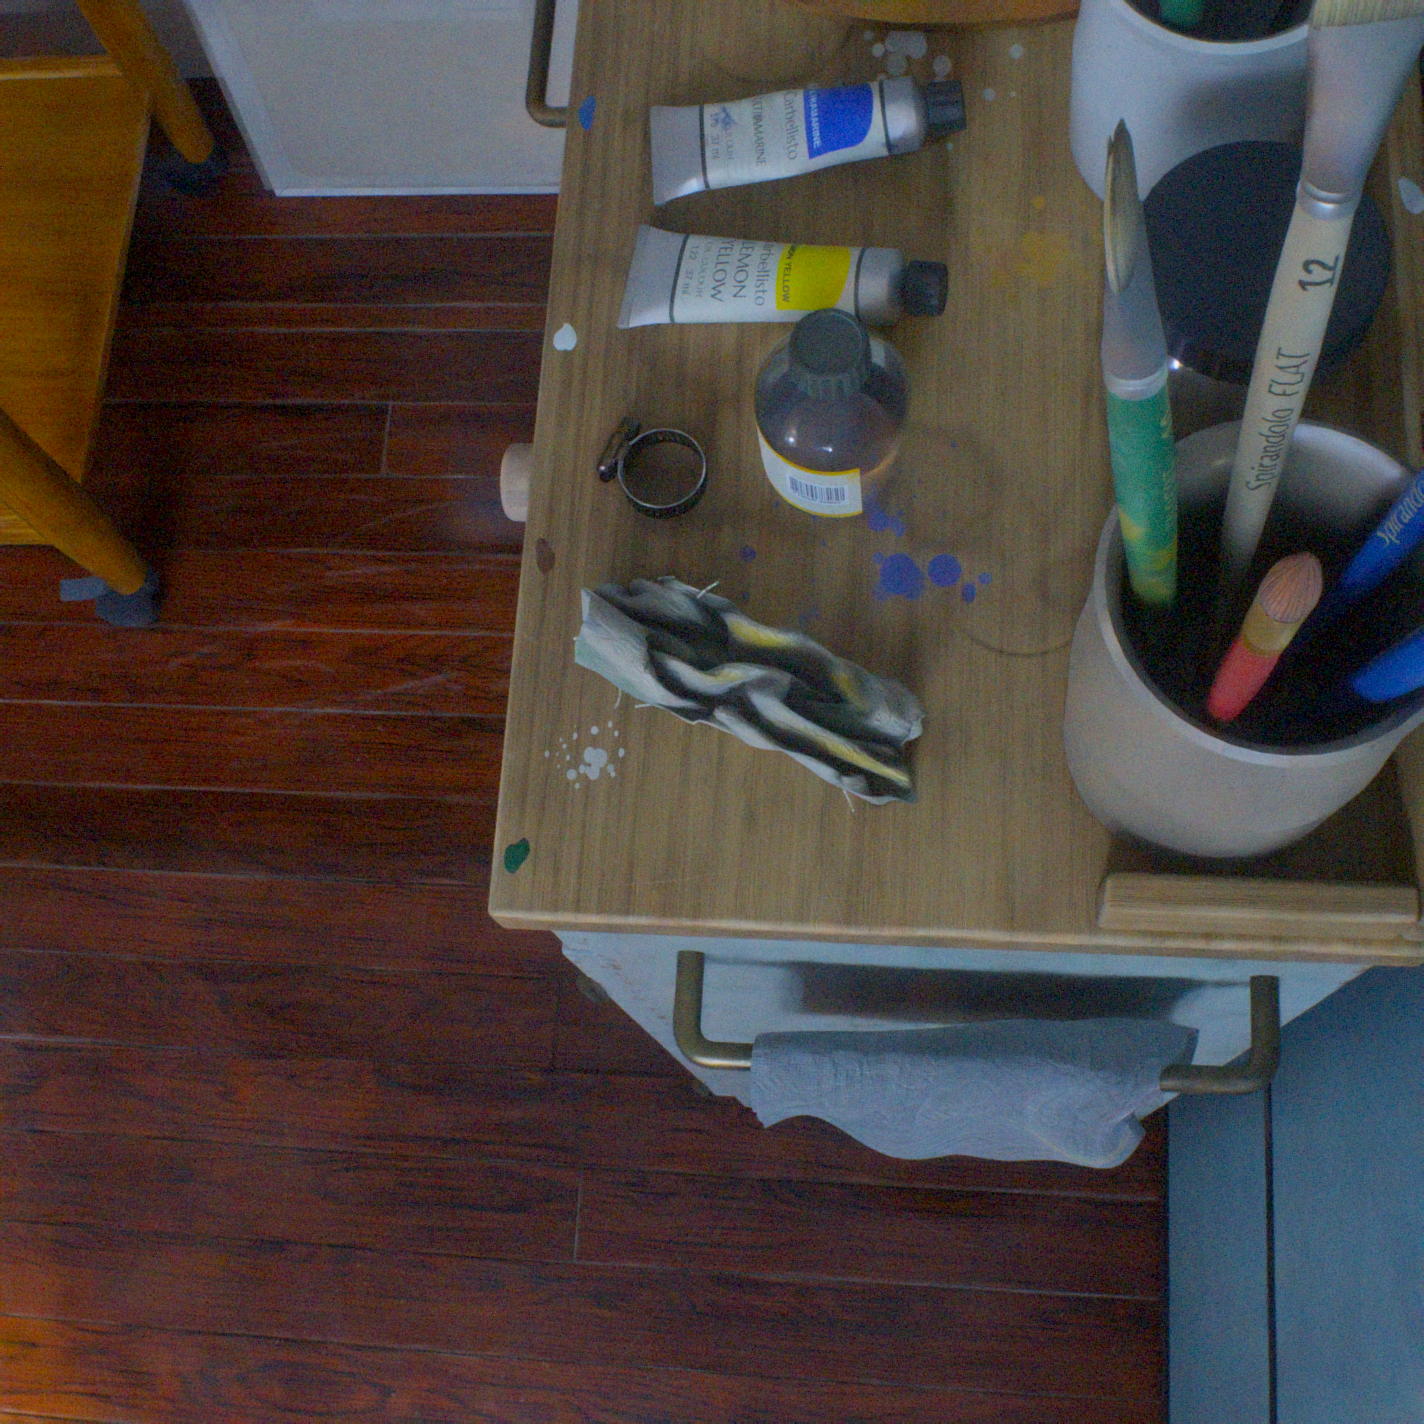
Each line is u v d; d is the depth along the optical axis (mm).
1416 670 402
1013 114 637
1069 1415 1244
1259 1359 903
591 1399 1280
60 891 1436
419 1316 1310
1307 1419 789
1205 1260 1080
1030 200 626
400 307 1562
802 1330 1280
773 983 721
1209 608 510
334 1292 1321
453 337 1547
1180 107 550
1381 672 419
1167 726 442
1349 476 456
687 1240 1306
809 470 559
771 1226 1303
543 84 696
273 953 1403
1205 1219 1086
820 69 651
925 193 631
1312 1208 797
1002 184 629
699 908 564
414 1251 1325
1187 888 520
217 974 1402
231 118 1640
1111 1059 627
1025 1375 1255
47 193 1422
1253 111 549
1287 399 413
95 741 1471
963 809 565
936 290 592
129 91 1443
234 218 1607
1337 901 515
